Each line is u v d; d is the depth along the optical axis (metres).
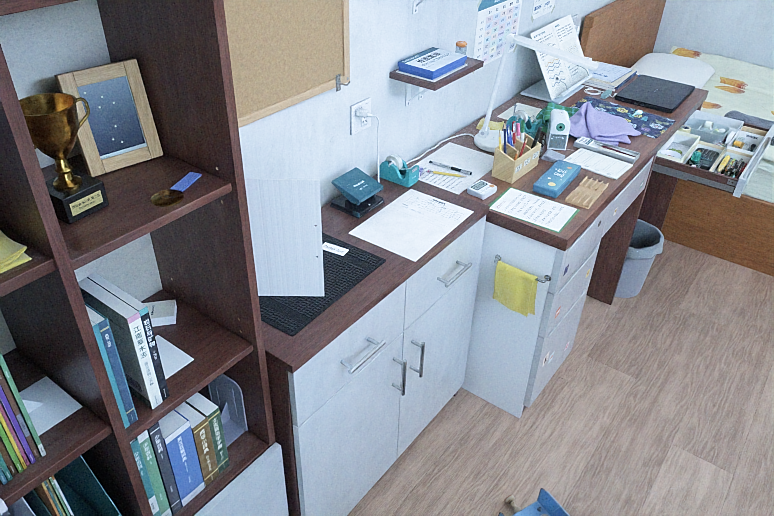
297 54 1.479
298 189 1.274
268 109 1.460
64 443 0.984
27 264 0.815
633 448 2.066
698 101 2.558
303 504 1.539
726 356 2.429
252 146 1.487
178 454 1.214
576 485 1.948
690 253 2.996
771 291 2.770
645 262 2.591
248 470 1.367
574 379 2.312
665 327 2.559
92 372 0.946
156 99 1.068
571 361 2.388
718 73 3.411
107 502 1.170
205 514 1.281
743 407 2.221
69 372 1.020
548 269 1.800
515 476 1.969
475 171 2.014
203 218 1.150
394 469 1.980
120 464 1.086
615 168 2.045
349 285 1.469
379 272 1.517
